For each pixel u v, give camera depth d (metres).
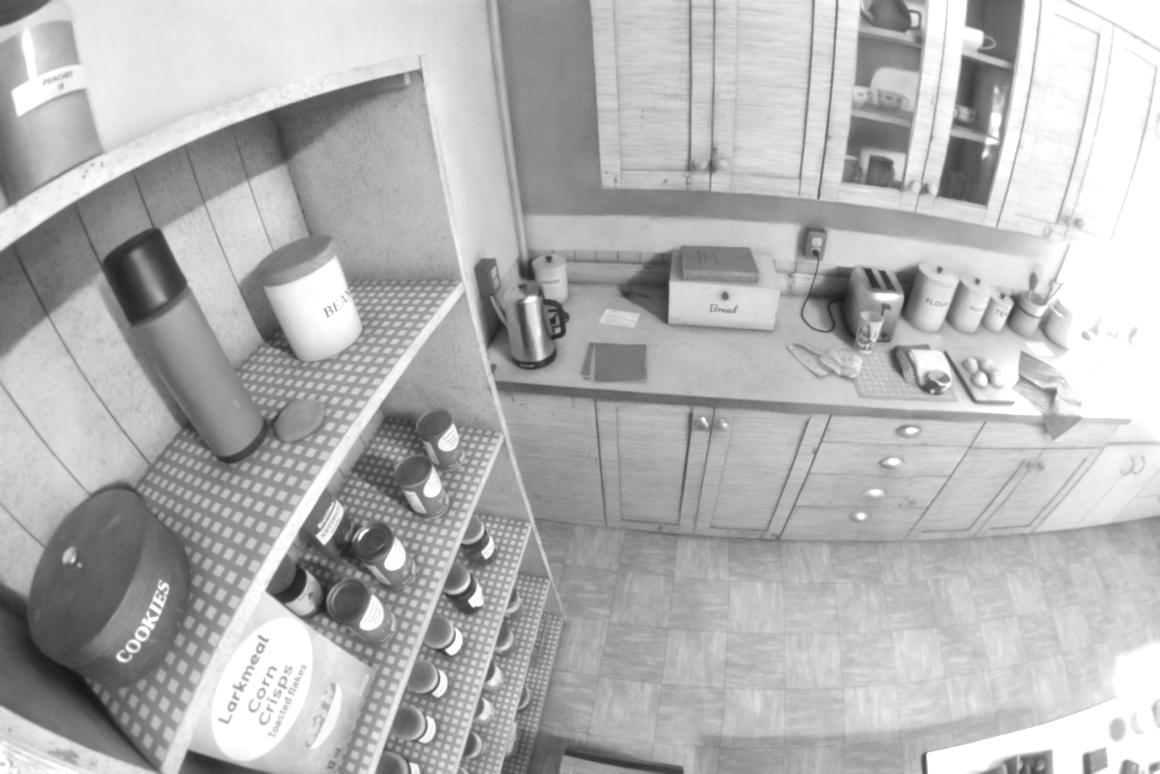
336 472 0.805
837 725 1.205
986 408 1.159
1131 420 1.024
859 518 1.568
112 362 0.354
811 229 1.528
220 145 0.472
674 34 0.986
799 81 1.000
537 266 1.645
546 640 1.491
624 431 1.496
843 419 1.301
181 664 0.233
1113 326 1.344
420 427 0.802
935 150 1.007
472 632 0.903
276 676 0.353
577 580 1.787
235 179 0.514
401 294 0.686
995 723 1.024
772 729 1.240
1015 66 0.786
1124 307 1.271
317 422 0.457
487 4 1.196
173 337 0.319
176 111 0.391
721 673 1.436
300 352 0.549
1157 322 1.292
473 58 1.189
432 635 0.806
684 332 1.544
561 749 1.244
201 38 0.387
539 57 1.331
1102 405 1.088
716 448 1.466
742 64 1.004
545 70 1.358
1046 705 0.990
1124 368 1.370
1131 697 0.471
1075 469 1.266
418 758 0.667
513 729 1.150
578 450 1.584
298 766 0.346
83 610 0.187
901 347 1.372
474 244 1.383
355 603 0.532
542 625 1.542
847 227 1.515
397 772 0.575
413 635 0.588
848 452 1.385
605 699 1.390
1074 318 1.273
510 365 1.452
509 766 1.123
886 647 1.403
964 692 1.168
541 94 1.414
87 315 0.315
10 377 0.217
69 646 0.159
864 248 1.549
